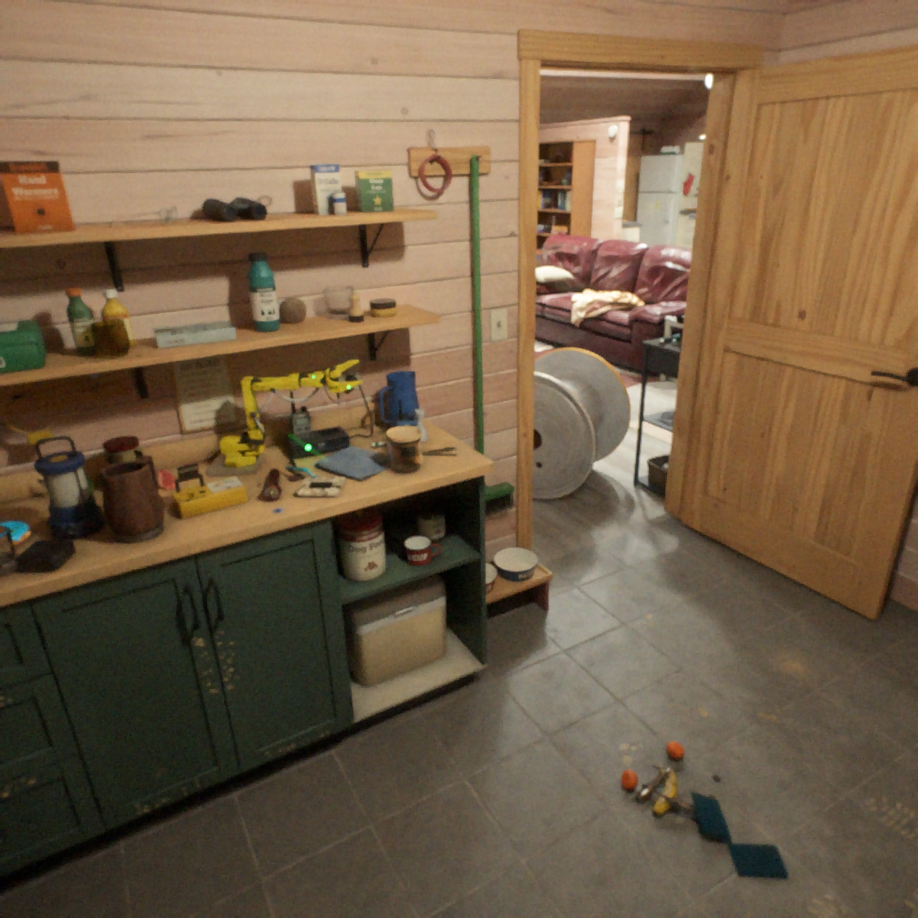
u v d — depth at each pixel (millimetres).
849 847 1822
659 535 3328
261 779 2069
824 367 2591
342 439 2123
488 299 2423
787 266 2632
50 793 1706
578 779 2036
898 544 2730
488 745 2162
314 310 2122
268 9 1792
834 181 2413
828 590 2802
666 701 2316
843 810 1923
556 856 1816
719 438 3099
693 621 2708
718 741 2154
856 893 1711
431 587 2260
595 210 8509
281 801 1996
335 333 1936
